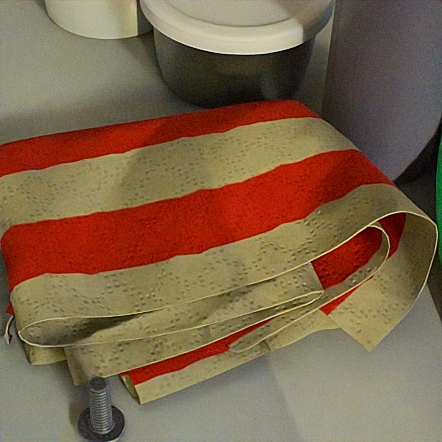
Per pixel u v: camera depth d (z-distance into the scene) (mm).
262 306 310
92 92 405
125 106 399
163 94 406
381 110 350
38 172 340
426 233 315
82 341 304
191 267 319
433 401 304
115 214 332
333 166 330
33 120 391
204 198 335
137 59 422
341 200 318
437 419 299
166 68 397
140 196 336
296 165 336
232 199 334
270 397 303
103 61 420
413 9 320
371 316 311
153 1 378
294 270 316
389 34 329
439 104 353
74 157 346
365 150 365
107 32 429
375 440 293
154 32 398
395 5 321
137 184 339
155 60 422
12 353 309
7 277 313
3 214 328
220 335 306
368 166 328
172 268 319
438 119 360
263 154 342
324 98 372
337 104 366
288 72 389
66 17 429
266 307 309
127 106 399
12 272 312
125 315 311
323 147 339
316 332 322
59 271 312
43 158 345
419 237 318
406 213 324
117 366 300
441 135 394
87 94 404
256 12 377
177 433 293
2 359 306
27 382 302
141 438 291
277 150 342
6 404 295
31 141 353
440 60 336
